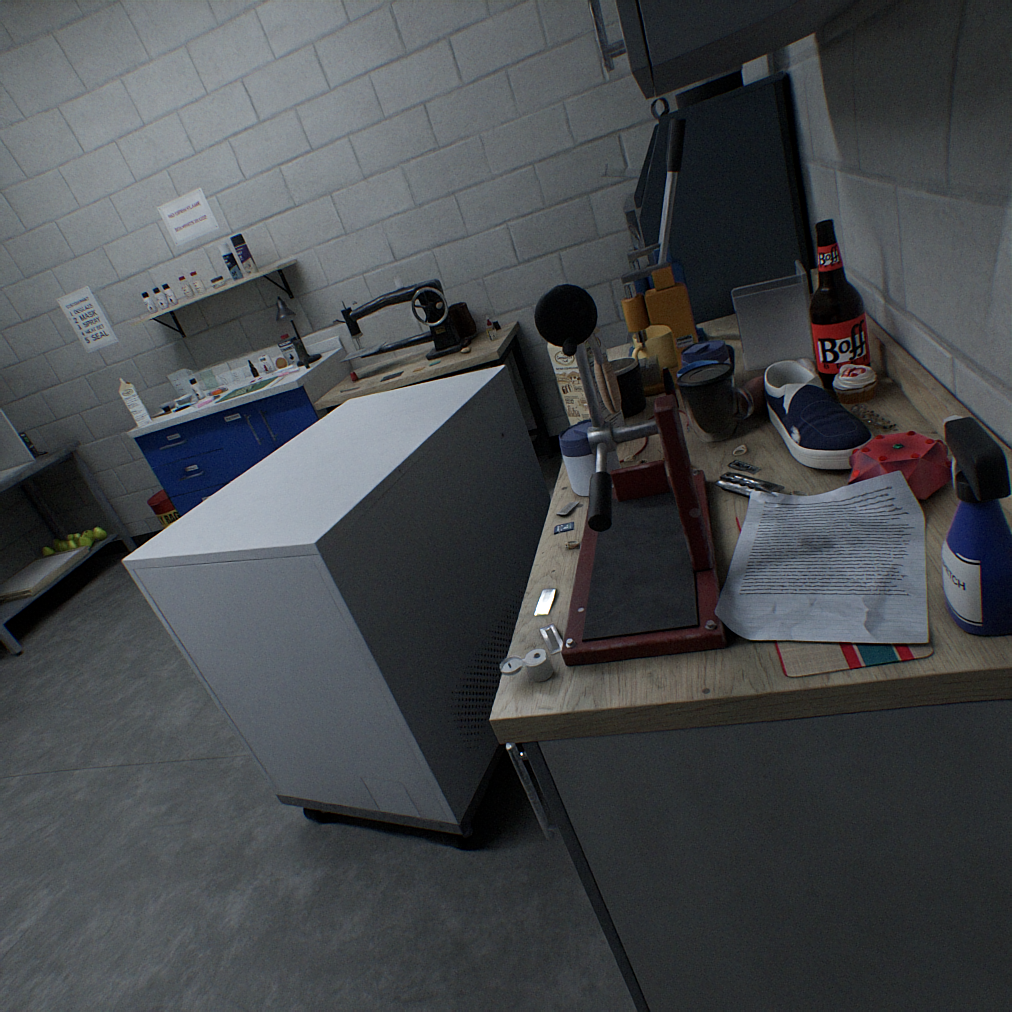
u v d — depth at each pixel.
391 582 1.483
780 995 0.895
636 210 3.177
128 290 3.904
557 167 3.156
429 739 1.552
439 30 2.980
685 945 0.886
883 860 0.738
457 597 1.701
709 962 0.894
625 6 0.625
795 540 0.852
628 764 0.745
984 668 0.600
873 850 0.734
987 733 0.631
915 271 0.990
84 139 3.534
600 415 0.776
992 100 0.705
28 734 3.004
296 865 1.853
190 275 3.783
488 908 1.557
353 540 1.390
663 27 0.625
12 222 3.845
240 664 1.632
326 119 3.251
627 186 3.135
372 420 1.977
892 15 0.931
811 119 1.455
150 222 3.679
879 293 1.213
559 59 2.944
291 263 3.562
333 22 3.047
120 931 1.857
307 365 3.482
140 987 1.688
